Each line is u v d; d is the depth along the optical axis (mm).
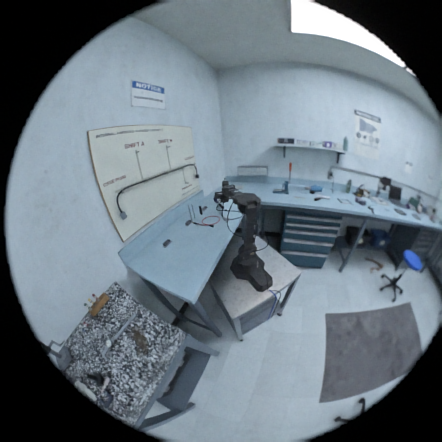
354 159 1145
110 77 210
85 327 201
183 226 892
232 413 267
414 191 787
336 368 426
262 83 1052
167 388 287
